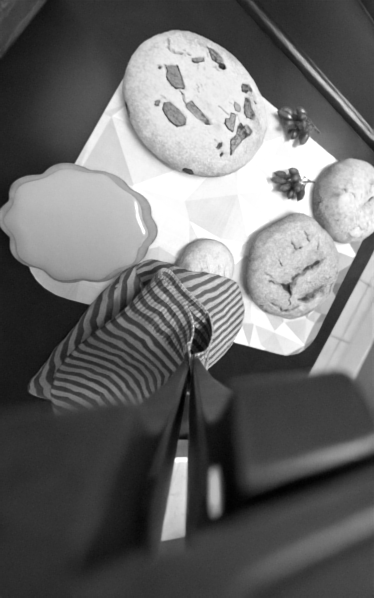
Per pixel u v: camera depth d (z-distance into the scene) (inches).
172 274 5.57
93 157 5.07
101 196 4.89
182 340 4.90
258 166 6.64
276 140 6.75
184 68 4.85
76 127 4.96
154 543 2.03
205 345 5.50
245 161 5.98
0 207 4.67
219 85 5.16
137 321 4.95
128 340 5.01
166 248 5.97
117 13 4.94
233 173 6.38
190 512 2.30
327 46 7.62
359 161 7.47
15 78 4.47
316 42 7.44
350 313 58.16
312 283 7.12
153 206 5.70
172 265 5.70
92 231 4.92
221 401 2.57
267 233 6.47
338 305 9.02
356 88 8.34
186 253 5.74
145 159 5.48
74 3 4.64
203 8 5.58
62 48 4.68
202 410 2.33
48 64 4.63
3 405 5.19
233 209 6.54
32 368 5.30
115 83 5.11
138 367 5.28
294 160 7.09
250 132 5.76
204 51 5.02
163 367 5.11
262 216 6.94
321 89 7.93
